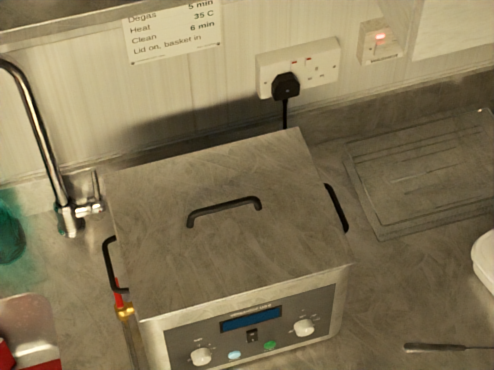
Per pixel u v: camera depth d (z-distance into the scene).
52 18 1.029
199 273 1.284
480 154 1.716
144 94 1.502
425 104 1.740
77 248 1.615
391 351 1.482
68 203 1.571
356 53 1.572
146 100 1.516
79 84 1.438
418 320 1.514
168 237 1.321
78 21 1.039
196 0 1.065
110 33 1.368
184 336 1.313
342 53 1.566
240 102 1.593
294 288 1.293
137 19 1.356
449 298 1.537
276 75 1.510
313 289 1.313
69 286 1.569
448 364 1.467
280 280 1.274
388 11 1.150
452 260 1.581
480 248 1.515
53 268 1.591
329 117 1.683
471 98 1.770
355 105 1.676
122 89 1.476
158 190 1.372
